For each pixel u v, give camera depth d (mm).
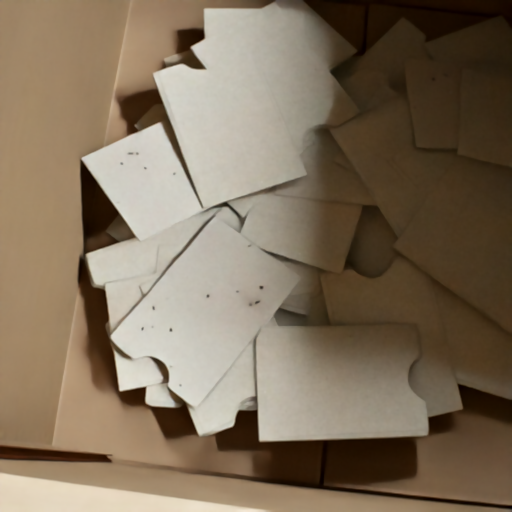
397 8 521
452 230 460
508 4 506
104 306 477
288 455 454
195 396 430
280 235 465
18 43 337
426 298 457
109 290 456
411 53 506
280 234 465
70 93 420
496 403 459
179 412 461
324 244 463
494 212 465
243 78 475
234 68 477
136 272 462
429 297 457
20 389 391
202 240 460
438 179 471
